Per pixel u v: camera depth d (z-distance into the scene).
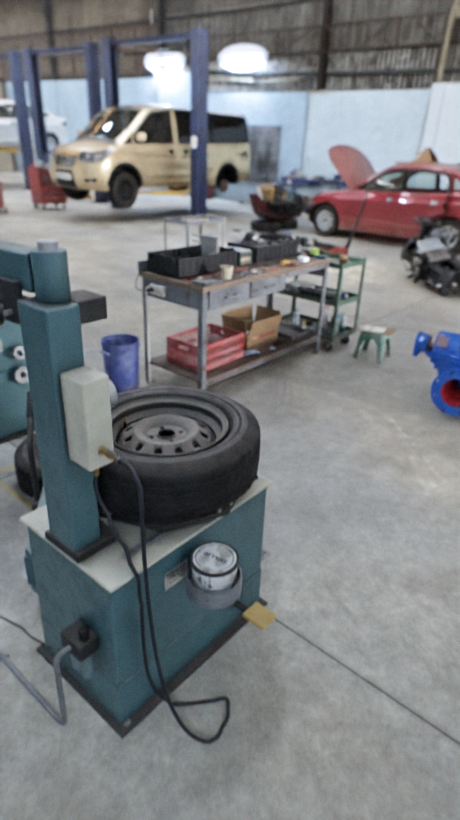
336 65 13.917
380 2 12.817
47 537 1.665
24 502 2.837
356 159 11.317
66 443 1.434
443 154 12.711
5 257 1.336
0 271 1.368
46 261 1.263
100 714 1.815
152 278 3.845
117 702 1.740
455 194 9.441
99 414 1.363
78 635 1.645
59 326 1.305
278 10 14.452
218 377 4.018
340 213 10.941
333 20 13.621
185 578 1.794
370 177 10.469
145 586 1.478
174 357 4.271
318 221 11.373
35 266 1.274
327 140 14.418
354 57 13.567
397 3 12.576
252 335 4.486
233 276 3.885
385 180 13.759
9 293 1.355
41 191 12.942
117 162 11.116
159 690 1.897
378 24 12.986
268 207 11.147
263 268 4.169
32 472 2.185
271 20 14.656
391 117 13.199
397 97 12.974
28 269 1.304
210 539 1.835
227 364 4.209
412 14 12.469
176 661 1.919
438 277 7.191
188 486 1.561
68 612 1.772
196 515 1.621
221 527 1.864
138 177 11.683
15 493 2.904
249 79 15.468
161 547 1.661
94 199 15.038
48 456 1.495
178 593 1.790
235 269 4.097
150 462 1.561
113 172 11.129
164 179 12.170
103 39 12.593
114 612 1.568
